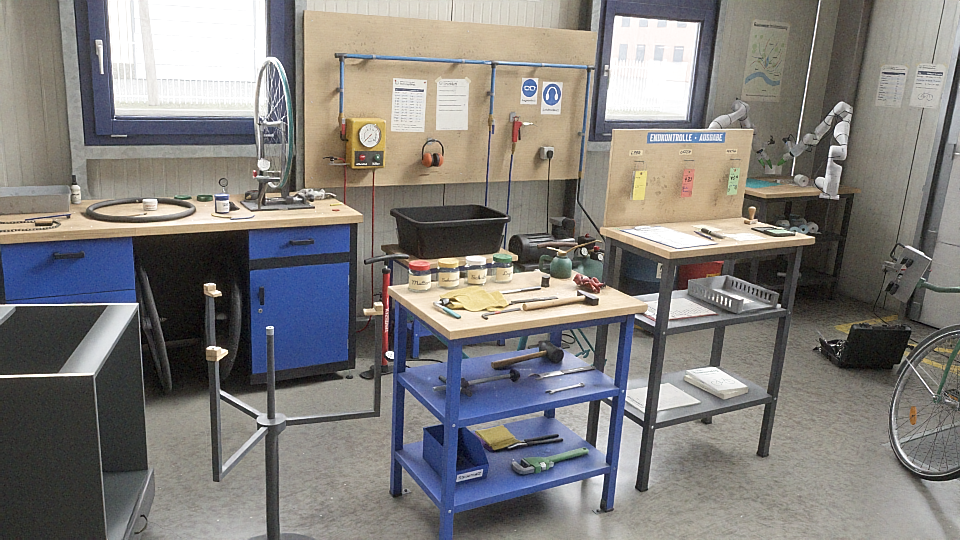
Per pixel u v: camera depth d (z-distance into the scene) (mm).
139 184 4118
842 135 5310
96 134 3842
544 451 3099
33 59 3749
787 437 3776
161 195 4183
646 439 3172
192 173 4231
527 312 2685
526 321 2604
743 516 3098
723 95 5937
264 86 3899
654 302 3365
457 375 2562
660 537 2931
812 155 6345
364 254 4841
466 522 2955
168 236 4103
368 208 4776
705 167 3447
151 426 3532
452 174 4804
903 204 5713
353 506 3015
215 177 4295
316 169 4383
